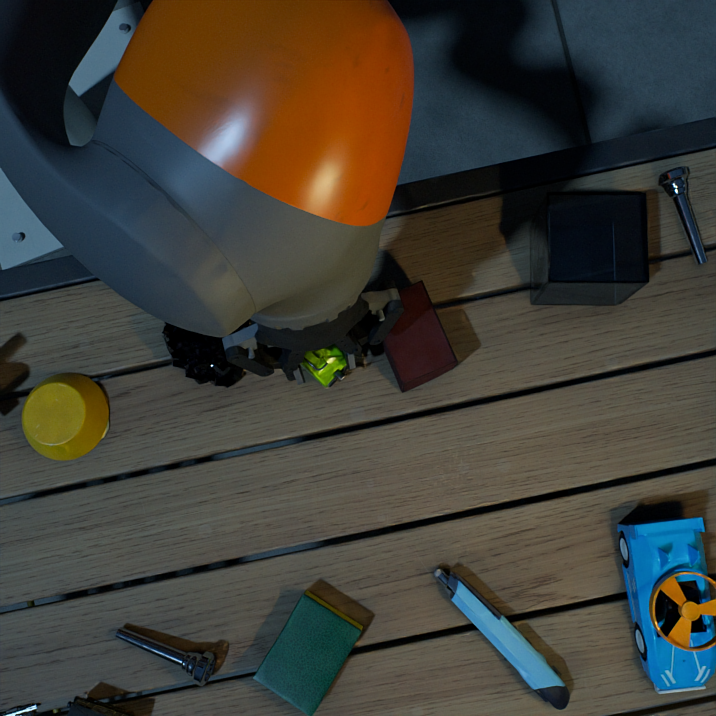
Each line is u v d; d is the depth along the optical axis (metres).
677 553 0.581
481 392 0.659
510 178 0.688
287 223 0.298
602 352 0.660
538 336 0.665
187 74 0.280
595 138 1.455
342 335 0.495
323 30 0.272
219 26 0.275
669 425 0.648
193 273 0.295
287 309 0.396
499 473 0.648
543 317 0.667
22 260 1.458
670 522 0.588
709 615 0.589
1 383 0.681
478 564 0.637
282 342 0.488
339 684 0.627
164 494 0.659
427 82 1.489
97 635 0.642
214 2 0.277
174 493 0.659
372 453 0.656
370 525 0.647
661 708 0.621
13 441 0.672
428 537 0.642
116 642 0.641
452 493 0.648
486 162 1.457
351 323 0.494
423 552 0.640
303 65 0.272
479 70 1.487
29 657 0.642
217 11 0.276
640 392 0.653
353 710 0.624
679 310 0.662
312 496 0.653
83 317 0.687
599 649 0.622
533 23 1.497
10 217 1.473
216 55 0.275
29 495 1.399
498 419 0.656
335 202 0.302
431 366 0.613
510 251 0.677
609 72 1.475
